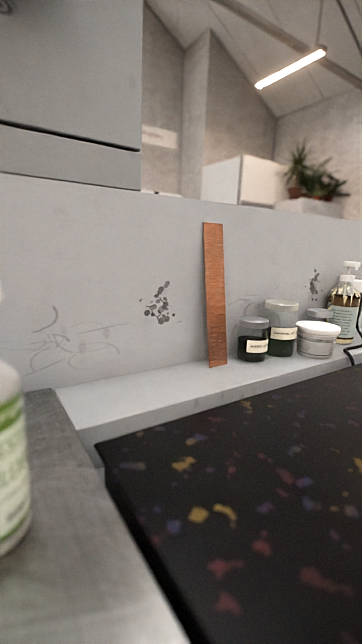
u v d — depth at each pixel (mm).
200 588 210
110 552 232
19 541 237
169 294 572
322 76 7409
